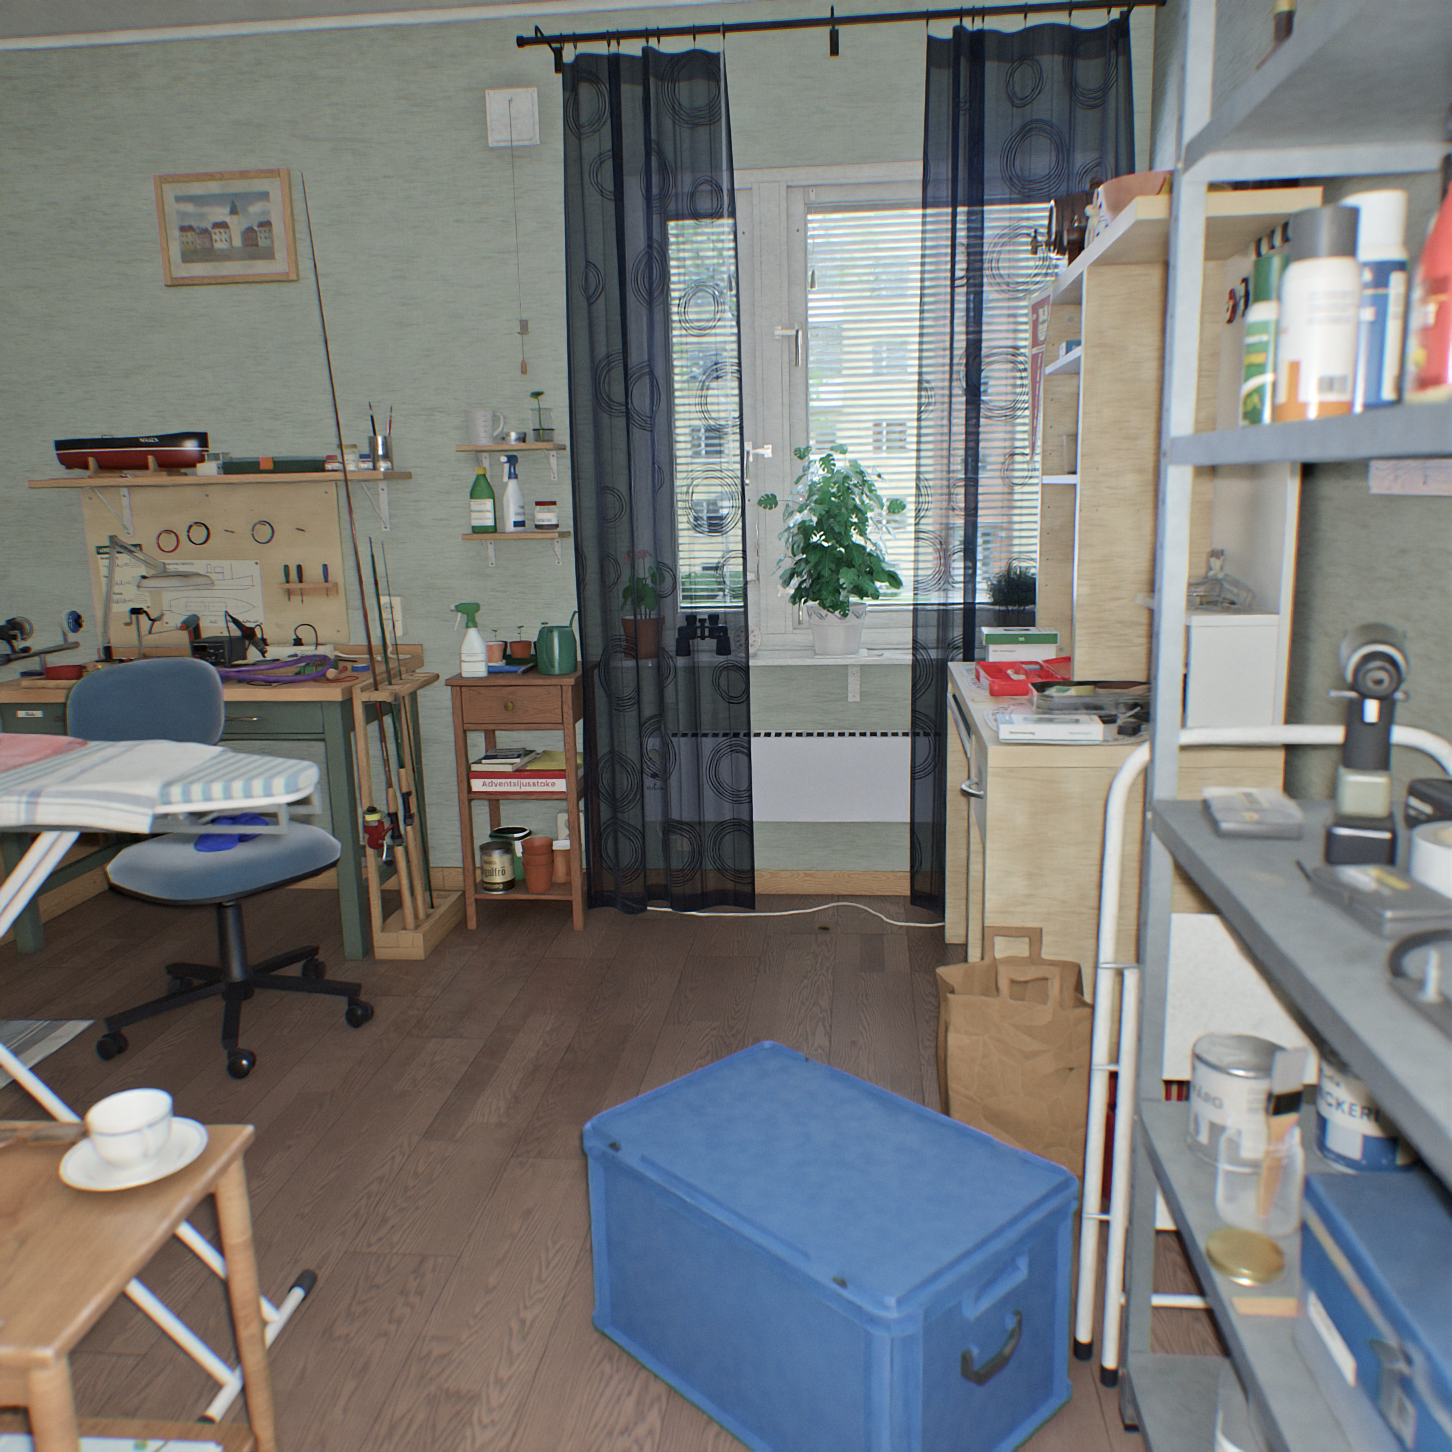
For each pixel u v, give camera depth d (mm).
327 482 3639
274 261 3523
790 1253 1479
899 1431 1416
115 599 3781
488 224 3456
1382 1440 941
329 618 3722
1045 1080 2027
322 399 3604
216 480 3454
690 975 3143
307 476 3425
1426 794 1290
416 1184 2225
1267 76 1039
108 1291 1076
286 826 1553
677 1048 2737
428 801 3818
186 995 2811
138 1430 1402
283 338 3581
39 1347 1001
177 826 1569
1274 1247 1233
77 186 3556
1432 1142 743
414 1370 1755
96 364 3654
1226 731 1456
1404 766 1727
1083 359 2460
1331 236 1083
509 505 3487
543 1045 2768
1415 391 921
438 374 3554
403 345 3548
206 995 2840
